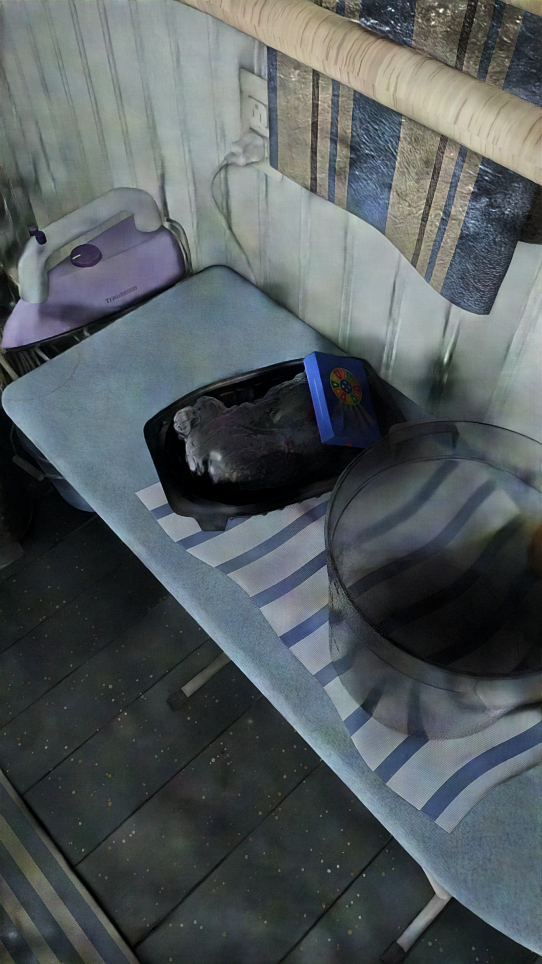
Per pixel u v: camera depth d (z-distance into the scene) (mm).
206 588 745
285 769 1479
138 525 790
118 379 912
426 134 555
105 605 1694
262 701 1559
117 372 919
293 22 249
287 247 975
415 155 576
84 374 918
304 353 931
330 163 656
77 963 1292
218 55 855
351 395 753
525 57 453
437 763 642
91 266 950
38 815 1439
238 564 759
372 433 751
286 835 1410
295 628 717
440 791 629
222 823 1424
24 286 913
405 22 516
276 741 1511
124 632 1654
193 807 1442
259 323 964
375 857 1390
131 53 989
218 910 1341
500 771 637
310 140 657
